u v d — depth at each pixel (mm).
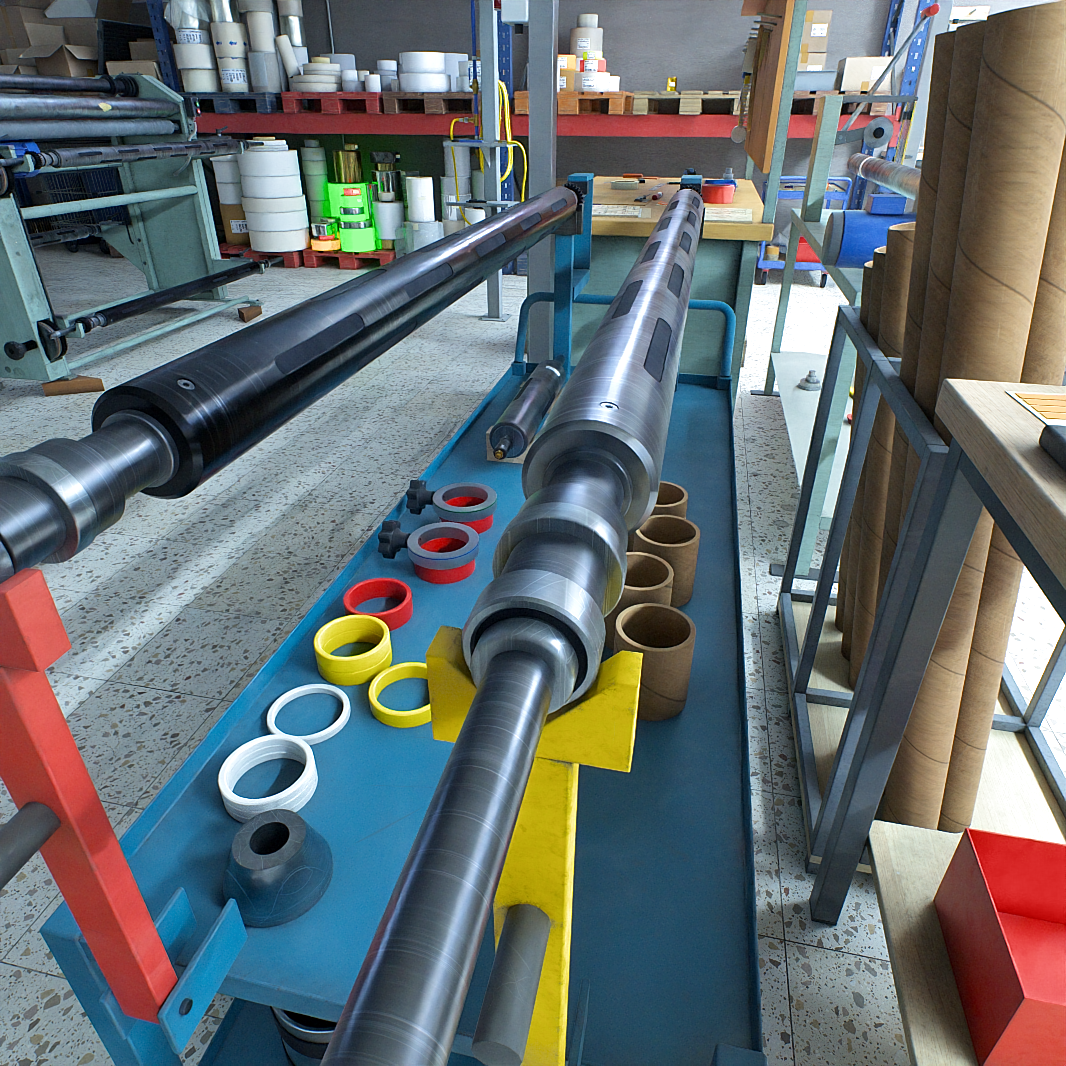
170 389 430
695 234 1076
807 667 1526
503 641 249
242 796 725
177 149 3763
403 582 1005
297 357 538
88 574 2090
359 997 154
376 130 5702
